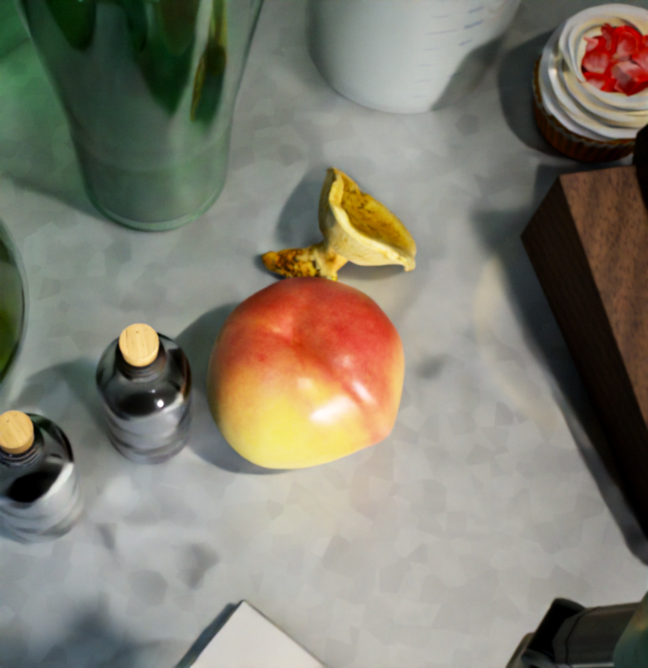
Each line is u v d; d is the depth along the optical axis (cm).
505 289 71.8
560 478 68.4
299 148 75.4
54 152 76.4
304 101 76.3
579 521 67.6
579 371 69.8
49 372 72.1
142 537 68.9
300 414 63.6
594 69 70.4
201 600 67.6
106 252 74.1
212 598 67.6
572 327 69.1
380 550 67.8
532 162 74.1
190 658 66.7
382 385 63.8
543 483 68.3
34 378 72.0
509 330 71.1
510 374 70.3
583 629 33.9
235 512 68.9
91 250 74.2
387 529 68.1
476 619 66.4
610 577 66.6
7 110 77.4
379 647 66.3
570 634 34.4
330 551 68.0
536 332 70.9
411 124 75.3
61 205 75.3
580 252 65.6
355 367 63.2
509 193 73.6
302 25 77.9
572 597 66.5
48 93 77.6
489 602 66.6
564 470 68.5
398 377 65.0
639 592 66.3
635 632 29.0
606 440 68.8
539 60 72.9
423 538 67.9
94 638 67.4
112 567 68.5
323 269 71.2
